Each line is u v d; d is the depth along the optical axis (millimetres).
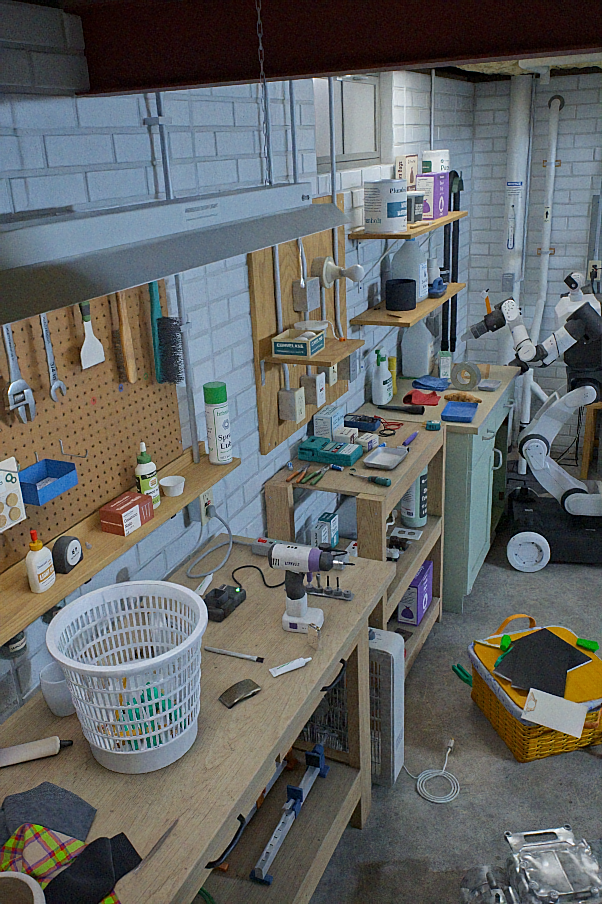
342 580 2105
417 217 3339
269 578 2133
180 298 2029
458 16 1344
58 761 1529
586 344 3512
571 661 2764
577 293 3527
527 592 3636
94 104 1710
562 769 2621
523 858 2019
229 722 1608
